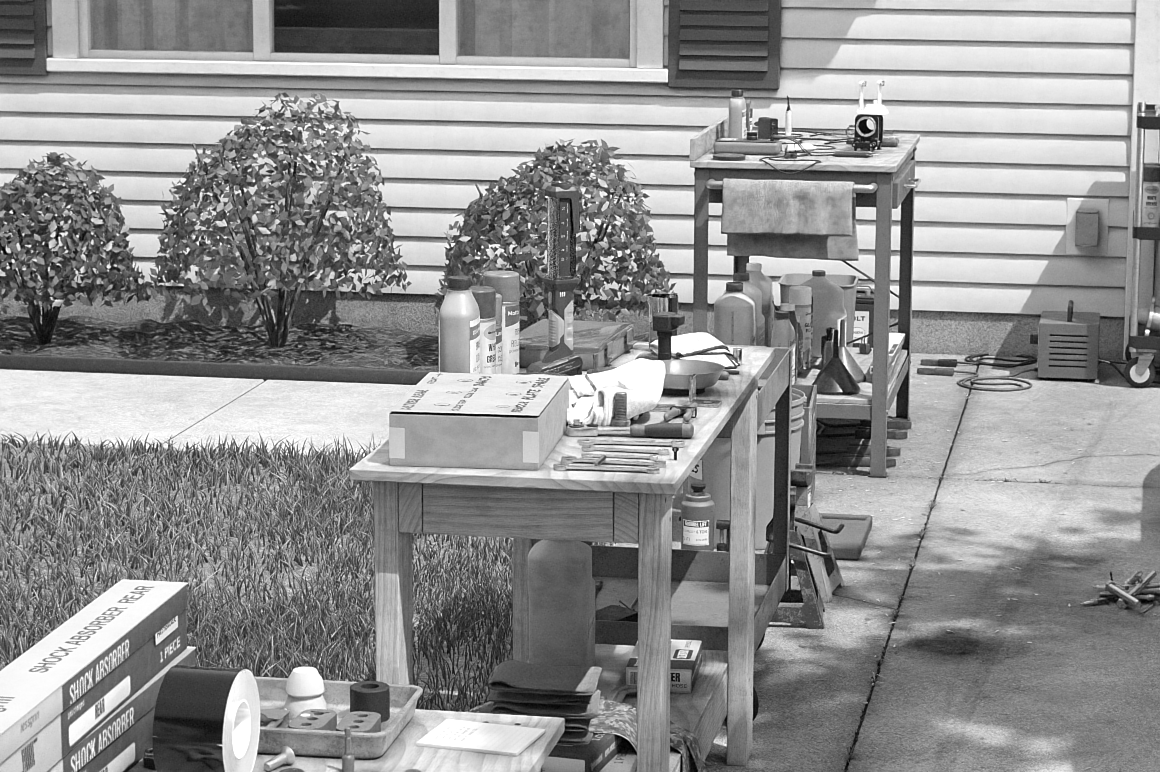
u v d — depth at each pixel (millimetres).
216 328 10545
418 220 10387
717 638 5828
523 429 4514
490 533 4558
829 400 8175
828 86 10041
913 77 9986
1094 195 9940
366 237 9765
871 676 6200
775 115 10091
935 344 10138
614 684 5458
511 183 9804
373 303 10480
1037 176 9965
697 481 7361
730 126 8439
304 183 9717
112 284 9994
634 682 5413
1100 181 9929
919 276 10097
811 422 7691
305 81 10373
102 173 10580
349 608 6561
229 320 10590
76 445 8412
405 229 10401
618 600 6301
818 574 6850
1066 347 9624
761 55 10031
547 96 10234
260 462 8362
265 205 9617
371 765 3410
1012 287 10055
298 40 11003
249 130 9797
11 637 6391
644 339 10270
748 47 10041
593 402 4867
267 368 9618
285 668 6202
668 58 10103
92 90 10528
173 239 9684
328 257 9765
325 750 3432
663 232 10234
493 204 9737
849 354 8427
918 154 10025
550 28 10373
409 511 4576
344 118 10382
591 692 4790
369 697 3550
